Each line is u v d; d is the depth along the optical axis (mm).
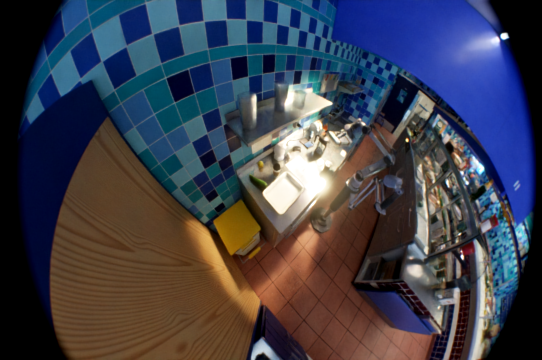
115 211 161
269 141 1089
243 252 1212
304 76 885
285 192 955
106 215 127
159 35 207
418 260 624
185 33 268
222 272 738
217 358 176
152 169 460
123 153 259
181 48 294
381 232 1337
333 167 1148
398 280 620
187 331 176
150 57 229
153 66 256
